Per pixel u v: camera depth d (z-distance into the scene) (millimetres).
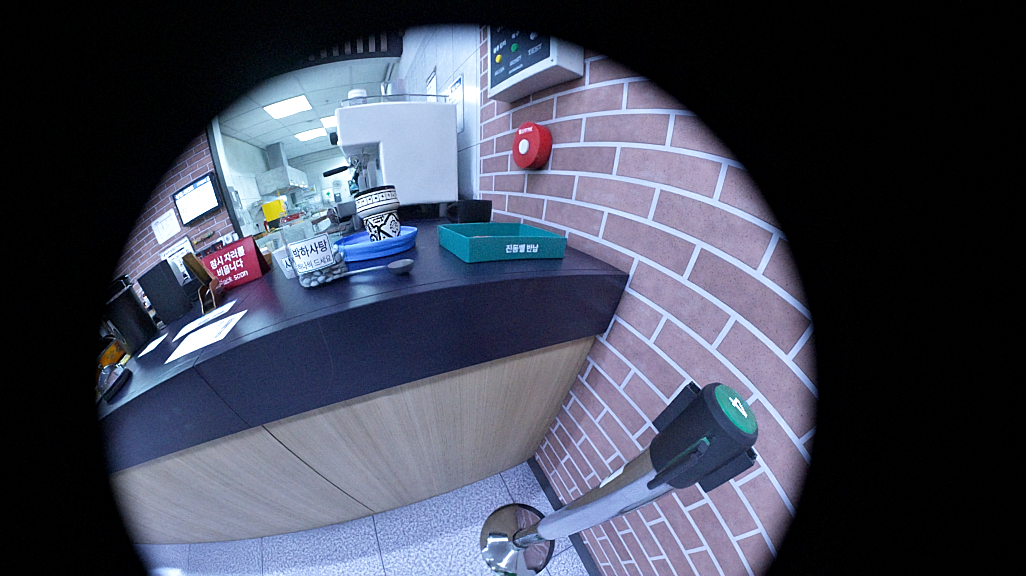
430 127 510
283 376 246
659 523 359
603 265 352
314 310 229
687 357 271
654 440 183
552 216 456
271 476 408
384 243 340
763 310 133
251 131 1374
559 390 581
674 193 188
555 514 414
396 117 453
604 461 528
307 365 250
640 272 311
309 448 389
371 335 258
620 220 302
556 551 734
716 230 158
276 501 495
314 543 745
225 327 229
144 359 209
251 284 368
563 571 676
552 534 425
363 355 274
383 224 334
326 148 3517
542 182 430
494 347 348
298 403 284
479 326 308
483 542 764
